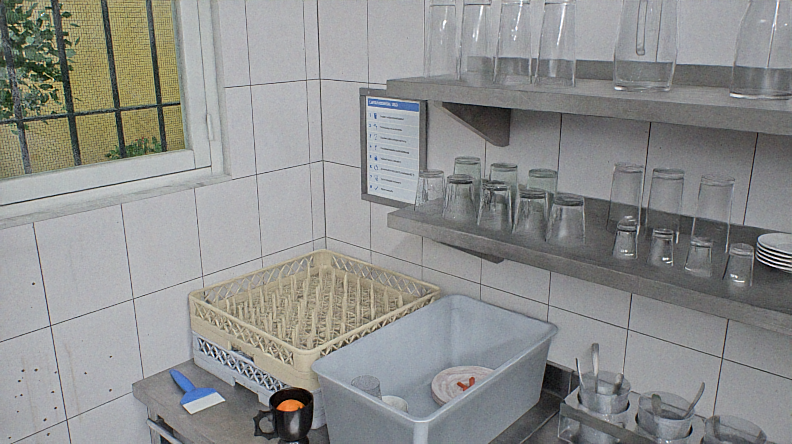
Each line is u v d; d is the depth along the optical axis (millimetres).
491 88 1253
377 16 1800
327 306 1896
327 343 1502
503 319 1672
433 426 1250
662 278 1129
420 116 1762
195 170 1785
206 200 1789
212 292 1861
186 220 1754
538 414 1577
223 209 1836
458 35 1639
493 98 1254
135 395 1714
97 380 1650
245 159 1859
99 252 1590
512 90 1223
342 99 1962
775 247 1159
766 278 1127
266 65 1851
